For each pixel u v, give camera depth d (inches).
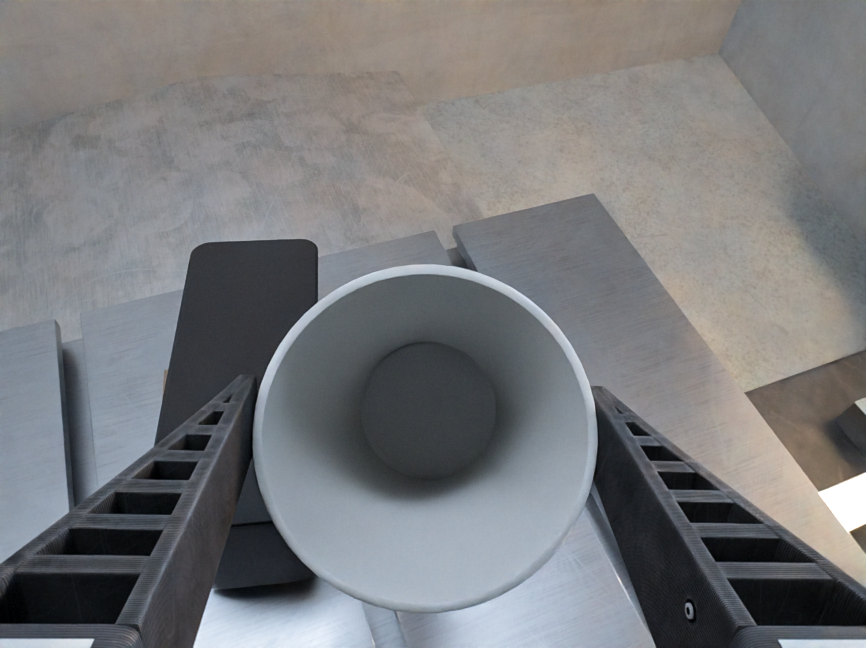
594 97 45.41
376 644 13.00
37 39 31.55
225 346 12.02
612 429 5.71
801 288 40.09
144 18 32.61
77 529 4.05
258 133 27.90
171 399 11.18
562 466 6.58
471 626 12.47
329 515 6.89
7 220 25.29
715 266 40.00
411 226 26.16
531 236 18.76
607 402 6.10
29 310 22.78
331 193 26.44
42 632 3.29
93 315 16.09
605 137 43.78
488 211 39.65
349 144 28.69
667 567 4.51
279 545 10.56
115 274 23.45
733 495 4.80
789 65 43.95
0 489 13.39
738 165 44.21
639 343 16.75
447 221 26.79
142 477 4.67
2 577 3.62
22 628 3.31
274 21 35.14
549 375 6.85
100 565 3.76
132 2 31.85
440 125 42.34
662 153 43.80
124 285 23.14
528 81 44.78
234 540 10.18
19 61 32.00
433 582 6.30
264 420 6.01
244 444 5.75
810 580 4.04
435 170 28.75
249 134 27.74
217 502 4.88
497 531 7.04
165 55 34.38
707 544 4.38
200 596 4.51
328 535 6.51
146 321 16.10
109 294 22.95
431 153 29.48
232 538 10.11
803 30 42.33
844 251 41.93
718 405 15.81
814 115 43.17
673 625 4.39
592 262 18.32
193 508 4.29
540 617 12.65
